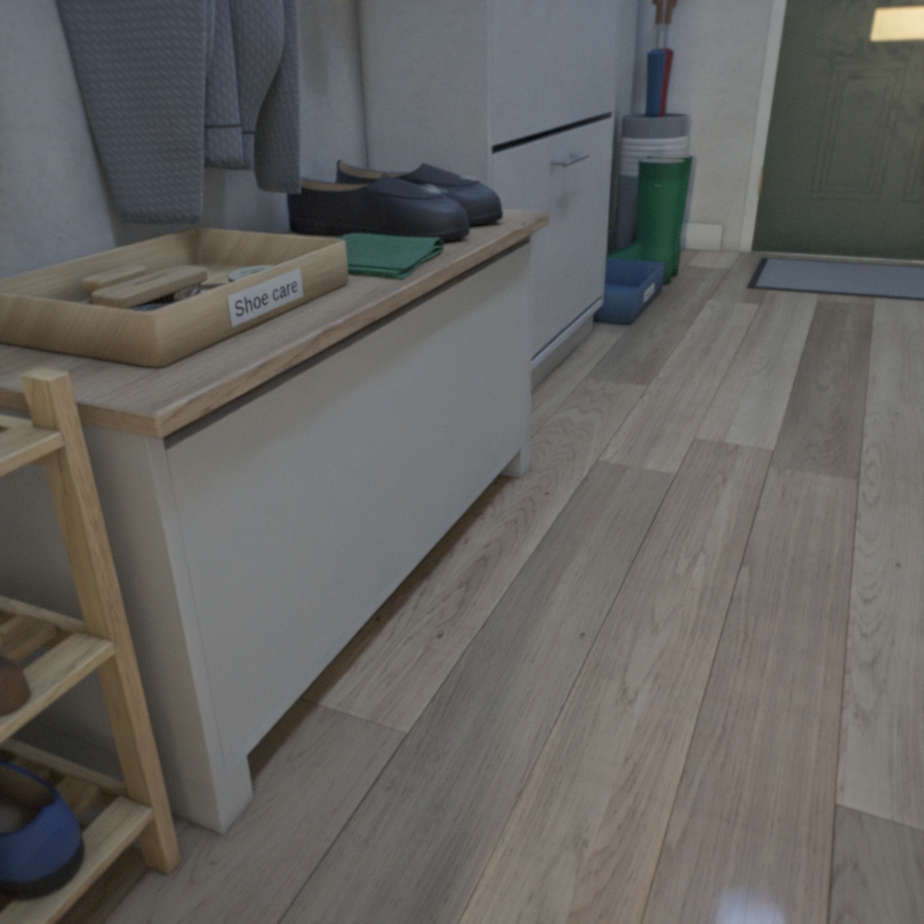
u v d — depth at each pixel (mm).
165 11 918
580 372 2058
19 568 826
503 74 1445
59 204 968
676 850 843
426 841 858
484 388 1323
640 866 828
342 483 970
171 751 848
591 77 1879
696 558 1311
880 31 2726
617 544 1351
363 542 1041
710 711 1014
